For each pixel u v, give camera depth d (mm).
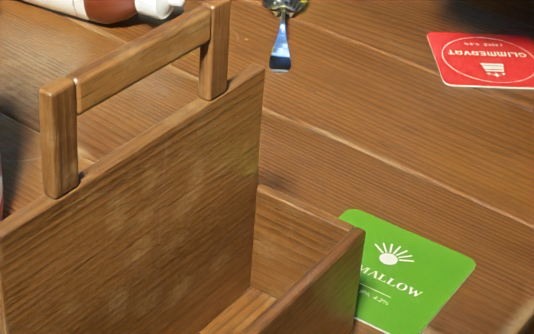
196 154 526
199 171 534
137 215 500
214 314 604
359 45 916
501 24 969
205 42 498
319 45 911
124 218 492
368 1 992
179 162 515
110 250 492
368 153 777
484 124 819
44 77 835
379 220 704
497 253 685
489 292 652
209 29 496
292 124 801
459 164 770
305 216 582
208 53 507
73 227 461
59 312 475
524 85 872
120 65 449
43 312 465
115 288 507
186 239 547
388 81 866
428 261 671
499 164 773
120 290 511
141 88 831
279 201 588
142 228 508
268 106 822
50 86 423
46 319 468
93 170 465
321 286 543
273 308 512
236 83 538
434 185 745
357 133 796
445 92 857
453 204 727
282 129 794
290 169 750
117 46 886
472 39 936
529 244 695
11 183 715
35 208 440
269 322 505
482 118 827
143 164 490
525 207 730
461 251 684
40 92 421
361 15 966
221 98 527
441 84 868
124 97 818
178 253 545
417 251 679
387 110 827
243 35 918
